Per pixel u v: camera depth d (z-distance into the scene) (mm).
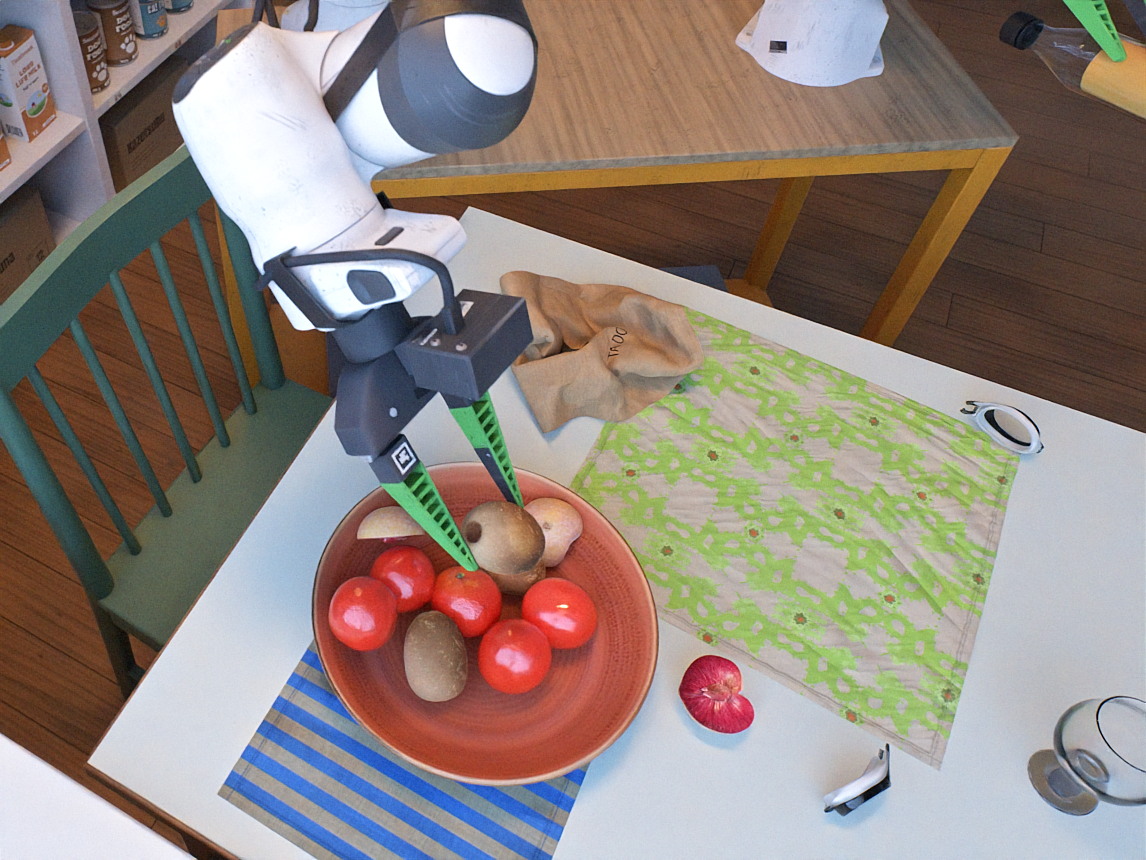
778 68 1323
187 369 2019
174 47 2122
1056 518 918
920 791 765
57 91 1926
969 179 1281
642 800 765
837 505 931
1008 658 832
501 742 778
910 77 1319
